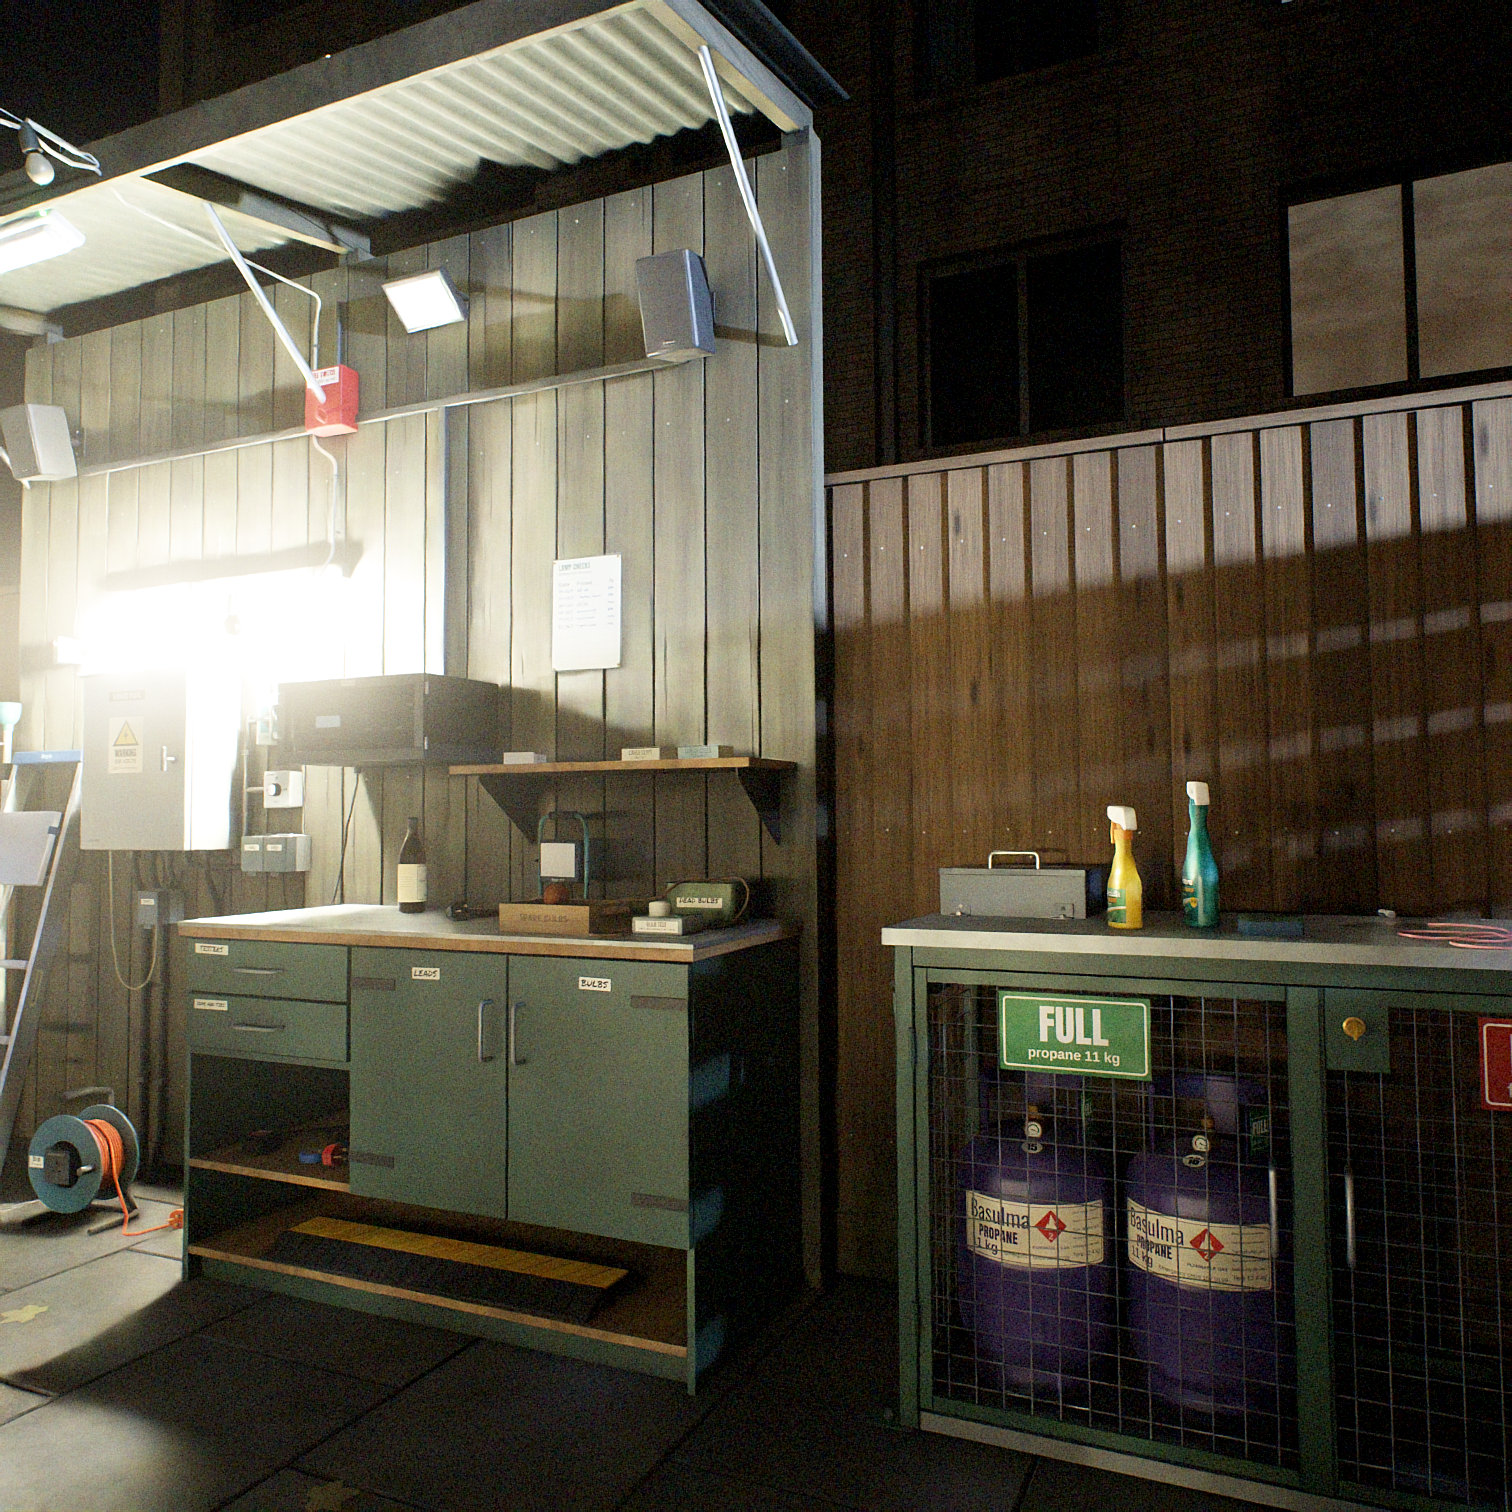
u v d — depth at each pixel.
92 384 3.966
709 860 2.920
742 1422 2.173
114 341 3.928
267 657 3.575
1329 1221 1.871
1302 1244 1.880
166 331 3.824
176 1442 2.116
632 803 3.019
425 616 3.334
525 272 3.229
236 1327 2.594
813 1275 2.783
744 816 2.885
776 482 2.885
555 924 2.506
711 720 2.933
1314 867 2.477
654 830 2.994
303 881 3.479
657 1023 2.315
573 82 2.734
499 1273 2.551
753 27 2.555
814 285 2.910
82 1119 3.378
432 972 2.551
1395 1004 1.844
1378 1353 2.277
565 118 2.929
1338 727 2.465
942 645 2.834
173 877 3.654
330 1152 2.764
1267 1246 2.059
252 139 2.896
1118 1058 2.016
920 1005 2.164
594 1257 2.751
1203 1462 1.933
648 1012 2.324
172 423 3.795
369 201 3.376
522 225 3.240
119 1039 3.779
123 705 3.550
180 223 3.418
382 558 3.400
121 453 3.890
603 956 2.373
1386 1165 2.401
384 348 3.430
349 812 3.333
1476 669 2.370
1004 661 2.765
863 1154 2.863
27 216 2.943
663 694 2.993
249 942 2.784
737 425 2.937
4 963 3.640
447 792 3.268
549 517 3.162
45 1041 3.929
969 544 2.813
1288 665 2.511
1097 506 2.692
